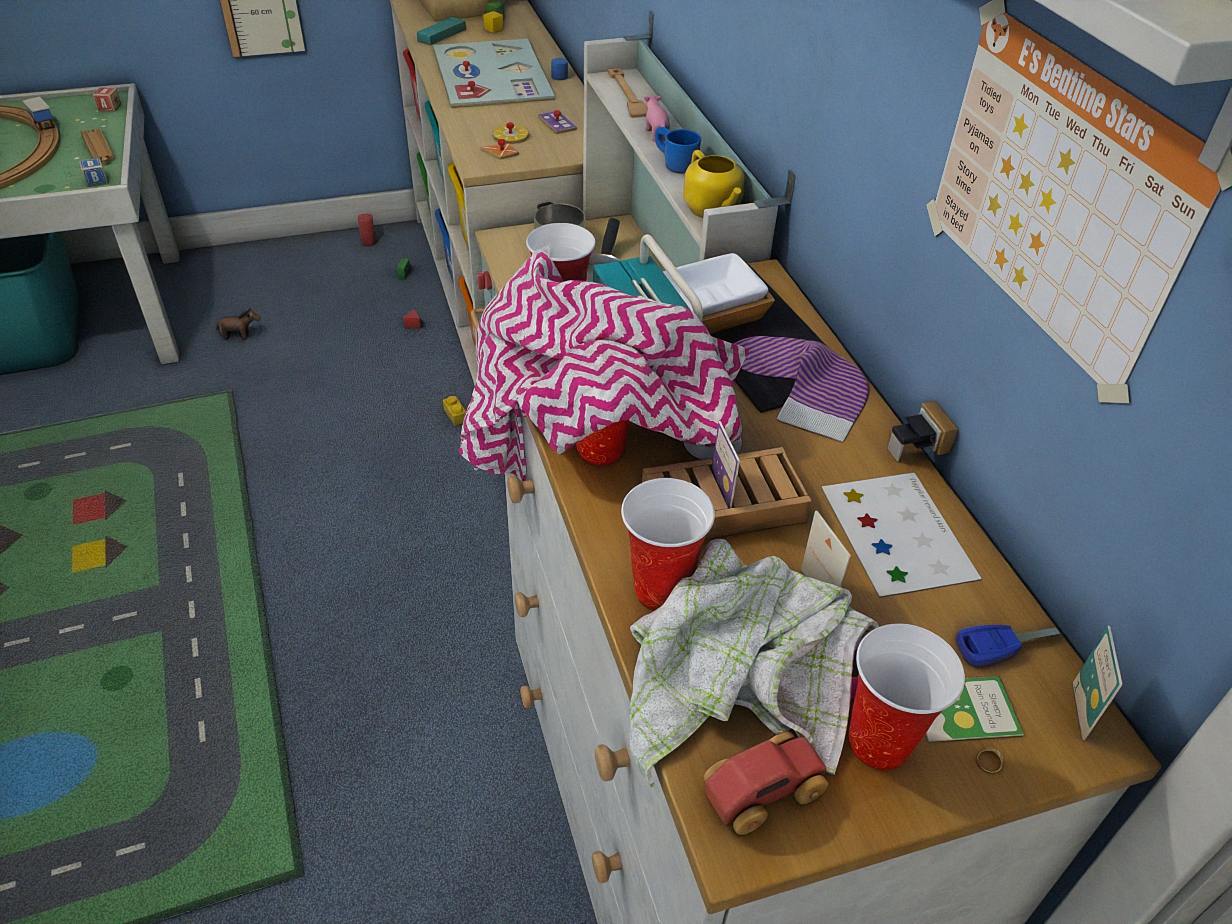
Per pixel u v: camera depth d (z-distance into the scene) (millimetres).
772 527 1001
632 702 845
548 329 1111
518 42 2244
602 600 930
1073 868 997
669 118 1603
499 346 1165
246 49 2450
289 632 1844
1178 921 893
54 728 1683
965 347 1009
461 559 1982
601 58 1710
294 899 1498
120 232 2144
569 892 1517
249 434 2223
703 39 1503
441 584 1935
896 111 1049
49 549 1962
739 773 756
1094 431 853
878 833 775
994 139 905
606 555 970
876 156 1103
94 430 2209
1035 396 919
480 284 1858
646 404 976
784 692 852
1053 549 935
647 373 995
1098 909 944
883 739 776
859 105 1117
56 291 2281
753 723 842
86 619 1845
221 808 1591
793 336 1225
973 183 946
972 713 852
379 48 2553
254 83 2520
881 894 868
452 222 2217
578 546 978
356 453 2189
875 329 1174
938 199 1004
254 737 1682
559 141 1928
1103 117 777
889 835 774
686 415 1014
